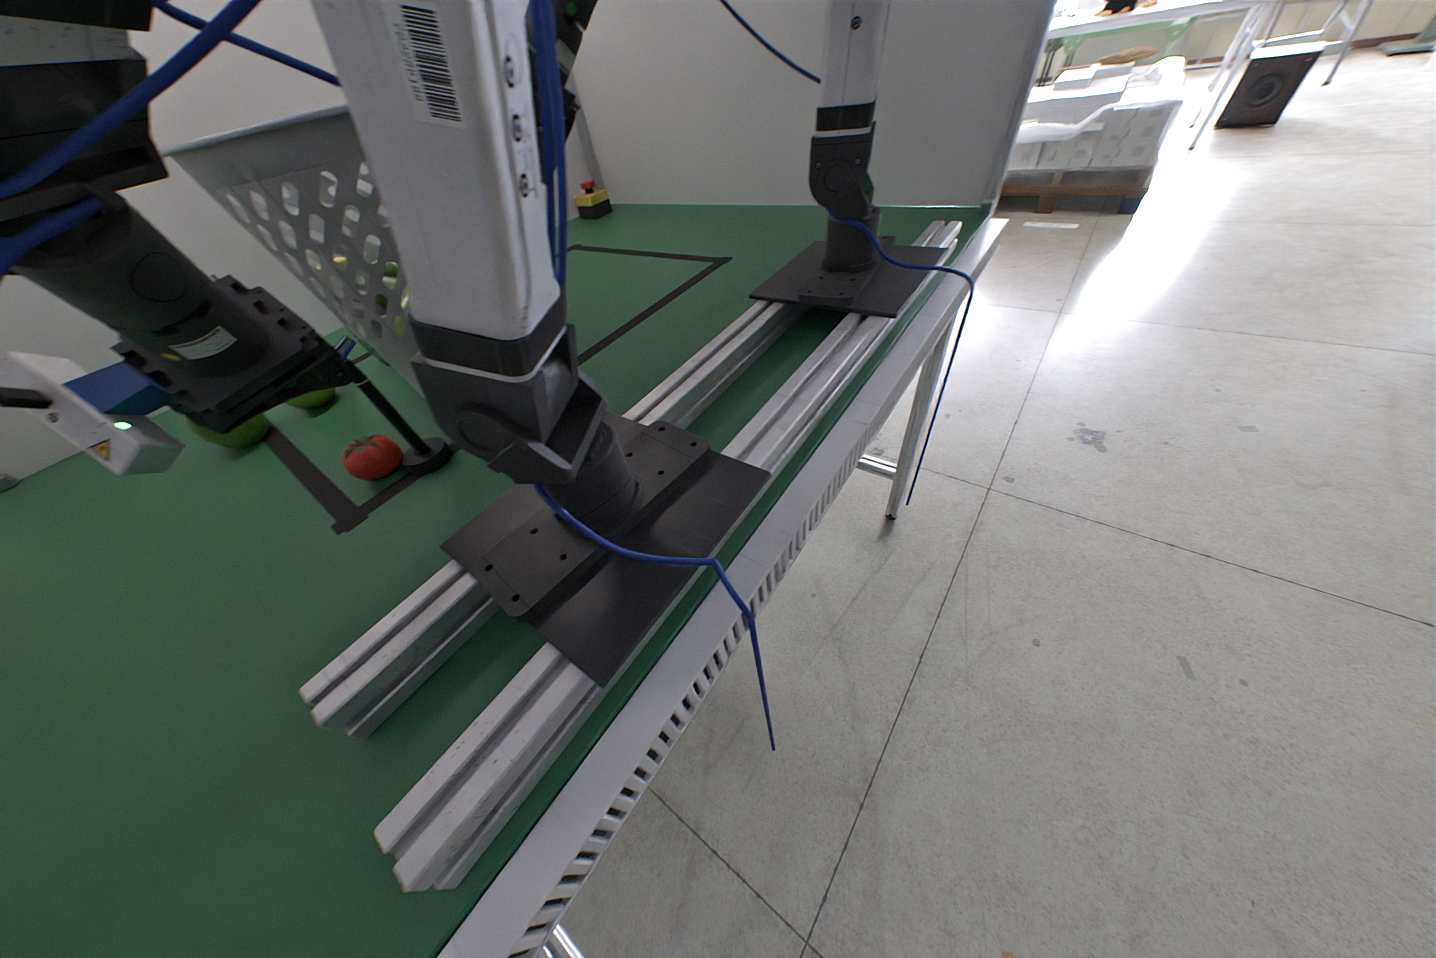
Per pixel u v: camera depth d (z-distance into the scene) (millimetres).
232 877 246
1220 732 888
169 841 265
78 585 452
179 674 351
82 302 215
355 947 217
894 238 583
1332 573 1058
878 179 821
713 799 953
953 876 809
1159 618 1053
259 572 419
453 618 309
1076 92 2655
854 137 434
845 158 449
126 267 211
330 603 376
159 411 730
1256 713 899
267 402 327
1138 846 796
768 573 331
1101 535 1225
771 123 865
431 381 215
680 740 1044
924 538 1314
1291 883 736
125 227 208
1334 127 3003
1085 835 817
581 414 292
